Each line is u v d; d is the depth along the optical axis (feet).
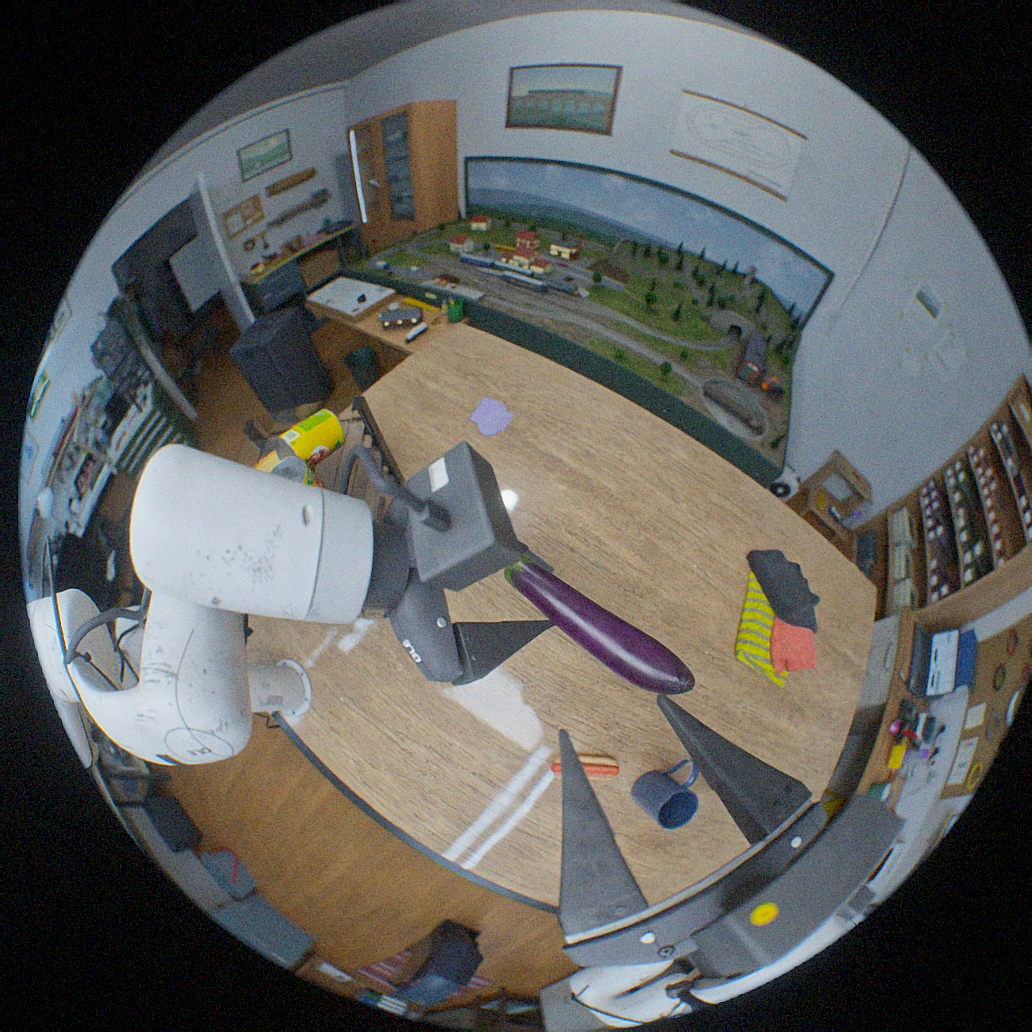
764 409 3.196
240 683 0.334
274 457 1.476
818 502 4.985
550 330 3.427
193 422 6.046
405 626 0.570
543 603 0.951
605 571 2.196
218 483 0.310
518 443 2.618
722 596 2.151
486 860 1.236
